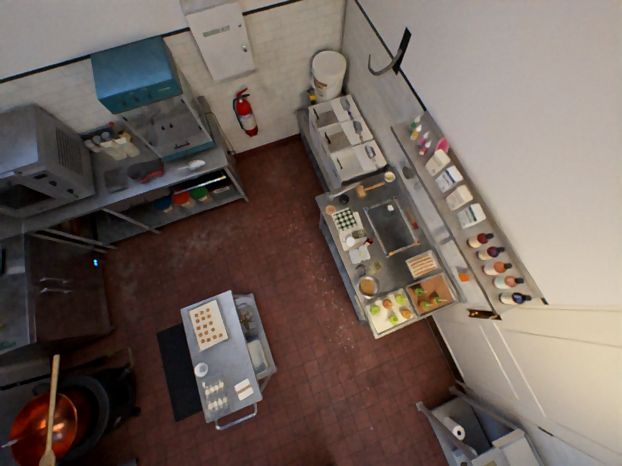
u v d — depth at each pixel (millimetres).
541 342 1262
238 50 1762
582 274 956
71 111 1850
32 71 1539
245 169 3063
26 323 1710
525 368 1437
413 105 1555
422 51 1326
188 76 1940
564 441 1345
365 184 2057
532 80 885
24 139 1582
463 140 1280
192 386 2392
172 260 2743
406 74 1513
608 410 1046
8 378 2010
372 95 1986
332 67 2098
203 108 2224
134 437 2277
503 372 1647
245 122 2392
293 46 2032
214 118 2403
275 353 2481
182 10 1548
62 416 1929
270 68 2138
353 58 2062
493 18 933
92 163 2065
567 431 1297
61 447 1810
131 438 2275
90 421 1817
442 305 1782
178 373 2423
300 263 2736
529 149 981
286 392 2385
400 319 1756
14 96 1626
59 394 1743
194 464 2221
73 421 1939
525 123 960
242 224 2862
